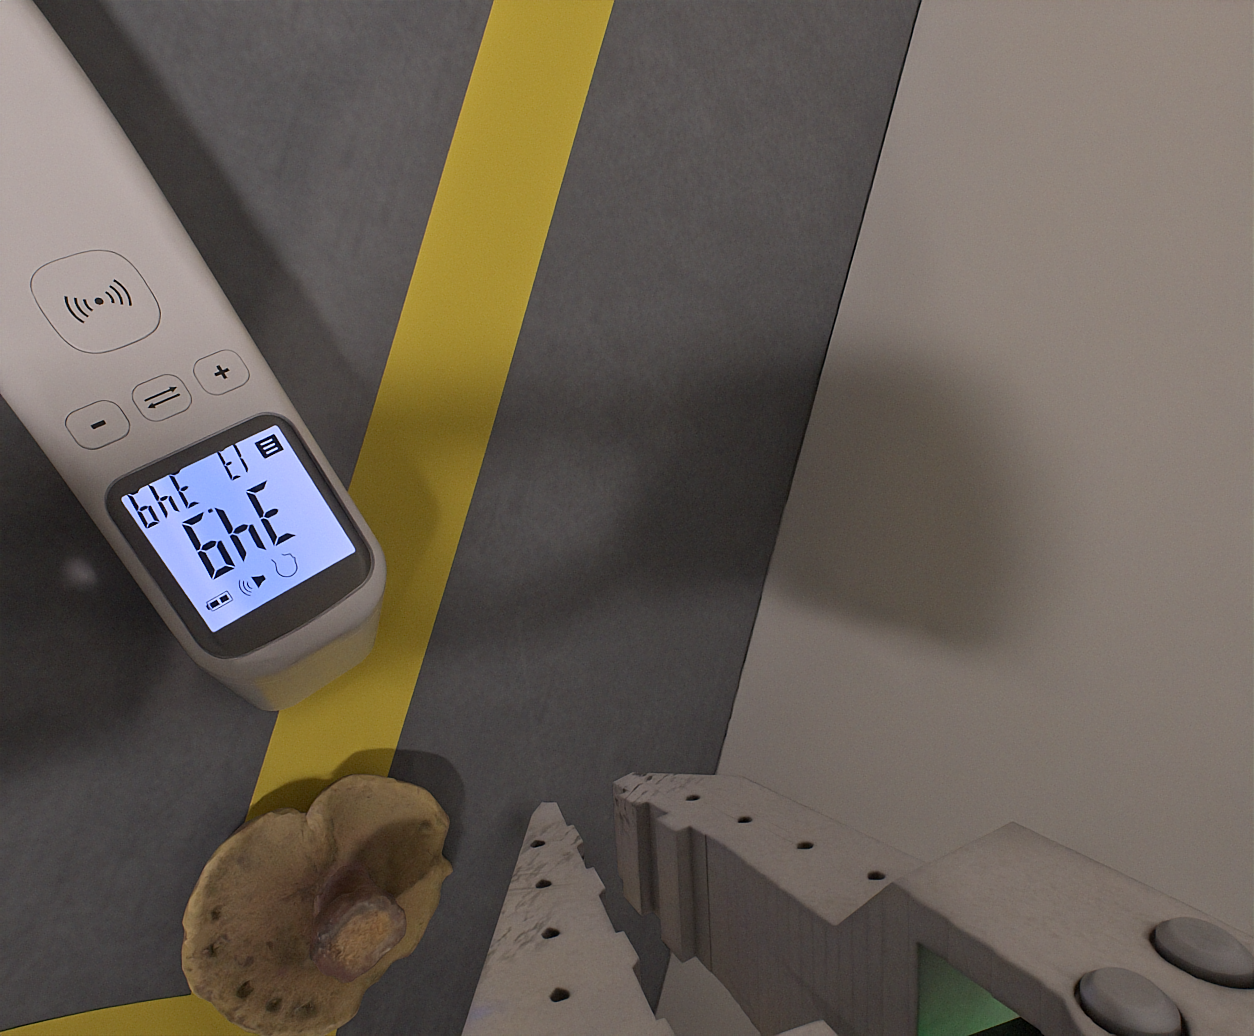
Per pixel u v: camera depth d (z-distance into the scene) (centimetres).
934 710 22.2
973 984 7.7
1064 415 21.4
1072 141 23.2
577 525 23.3
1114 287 21.3
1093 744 19.0
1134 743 18.4
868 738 23.5
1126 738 18.5
